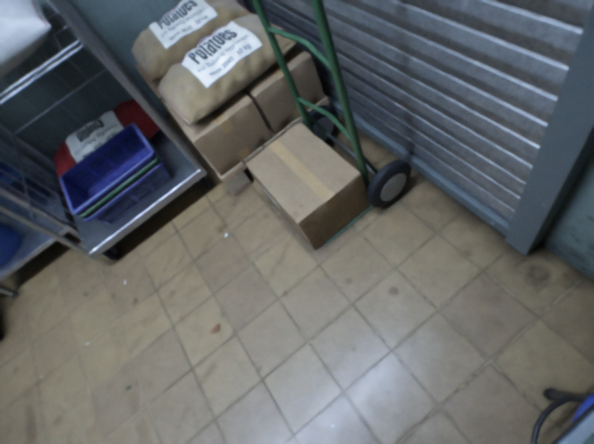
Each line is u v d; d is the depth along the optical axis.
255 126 1.491
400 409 1.066
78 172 1.585
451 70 0.925
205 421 1.215
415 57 1.032
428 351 1.120
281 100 1.486
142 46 1.632
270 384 1.211
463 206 1.319
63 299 1.675
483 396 1.022
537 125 0.824
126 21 1.746
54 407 1.410
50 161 1.878
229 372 1.273
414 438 1.022
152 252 1.655
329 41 0.842
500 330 1.090
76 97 1.828
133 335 1.466
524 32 0.693
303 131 1.427
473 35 0.806
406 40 0.997
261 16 1.076
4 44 1.016
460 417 1.014
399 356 1.137
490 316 1.117
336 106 1.682
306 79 1.493
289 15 1.506
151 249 1.666
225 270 1.489
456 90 0.962
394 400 1.082
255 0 1.035
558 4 0.609
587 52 0.597
